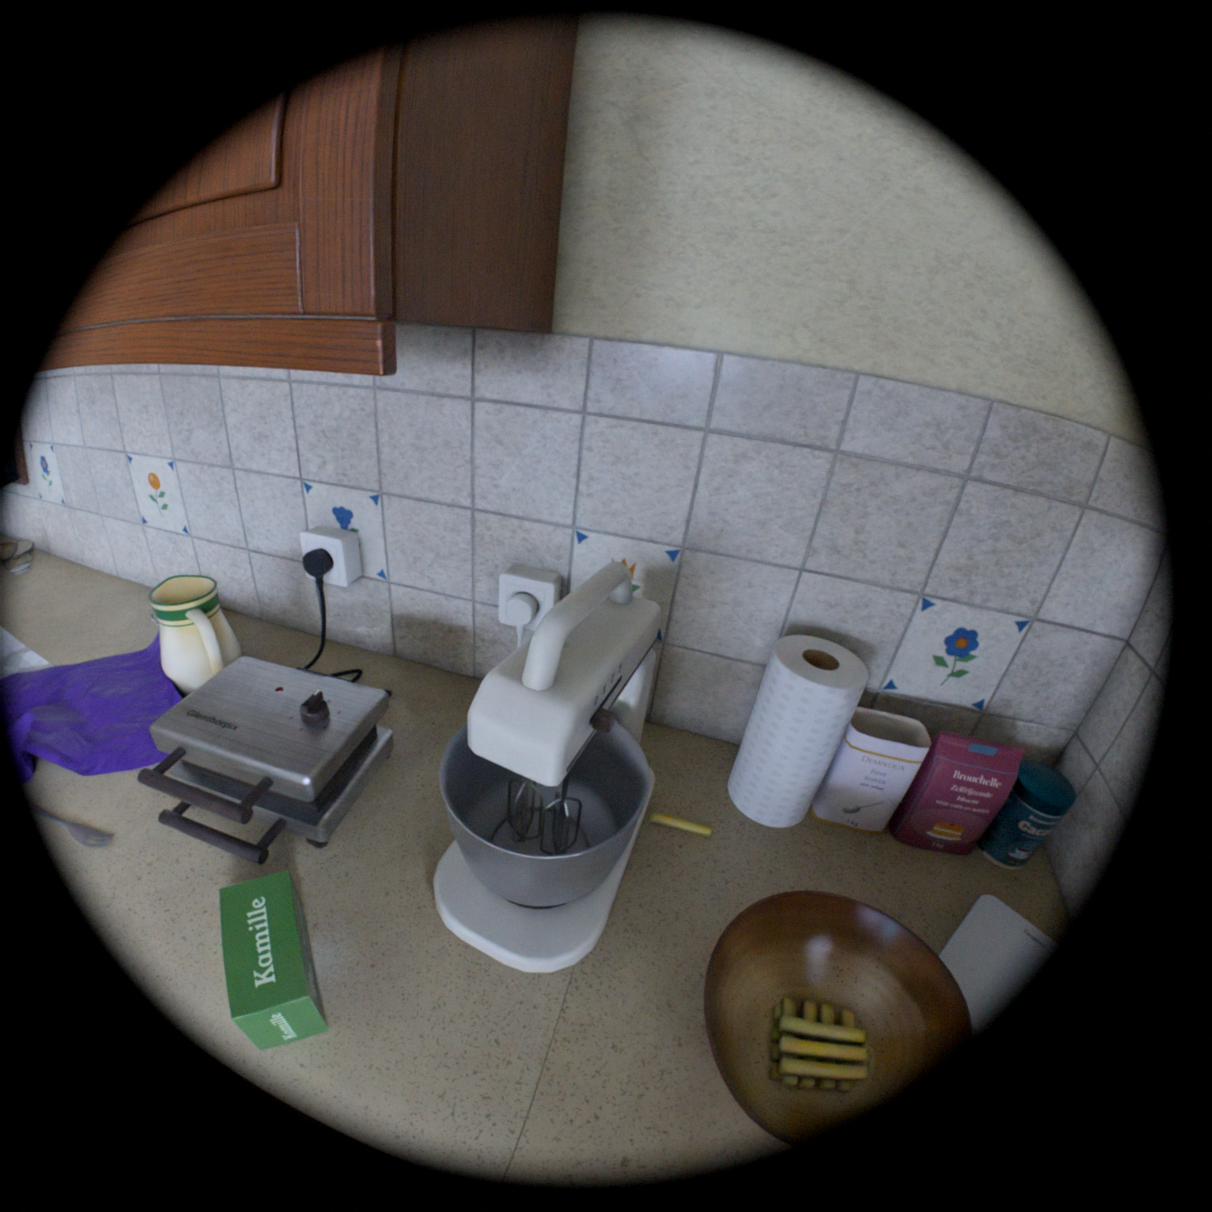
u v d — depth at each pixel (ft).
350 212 0.907
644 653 1.760
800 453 1.894
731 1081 1.136
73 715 2.156
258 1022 1.125
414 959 1.517
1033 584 1.841
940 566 1.922
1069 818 1.906
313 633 3.028
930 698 2.165
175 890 1.568
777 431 1.884
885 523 1.915
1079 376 1.506
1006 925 1.640
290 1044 1.227
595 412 2.036
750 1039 1.344
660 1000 1.477
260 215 0.984
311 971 1.336
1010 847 1.904
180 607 2.137
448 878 1.681
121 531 3.171
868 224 1.523
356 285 0.970
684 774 2.352
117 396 2.677
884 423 1.767
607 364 1.942
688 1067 1.304
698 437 1.970
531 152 1.421
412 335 2.088
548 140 1.507
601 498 2.182
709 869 1.918
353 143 0.846
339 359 1.064
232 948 1.240
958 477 1.772
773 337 1.762
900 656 2.124
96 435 2.863
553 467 2.178
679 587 2.263
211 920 1.507
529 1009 1.423
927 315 1.591
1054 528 1.734
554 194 1.664
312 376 2.291
